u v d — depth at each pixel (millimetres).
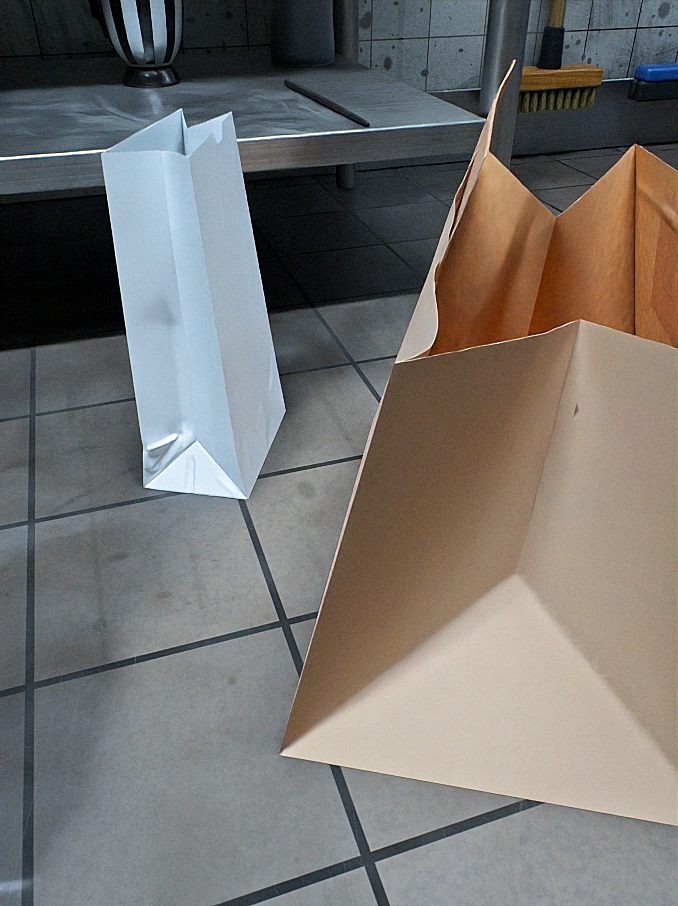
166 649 443
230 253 507
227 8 1094
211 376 512
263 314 594
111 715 407
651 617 327
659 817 357
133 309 484
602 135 1399
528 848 348
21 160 603
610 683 362
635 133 1419
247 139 650
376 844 349
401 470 280
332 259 954
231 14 1100
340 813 362
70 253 973
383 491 282
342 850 347
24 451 609
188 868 341
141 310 487
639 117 1402
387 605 346
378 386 693
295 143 664
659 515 301
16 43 1037
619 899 330
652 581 319
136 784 374
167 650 443
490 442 308
